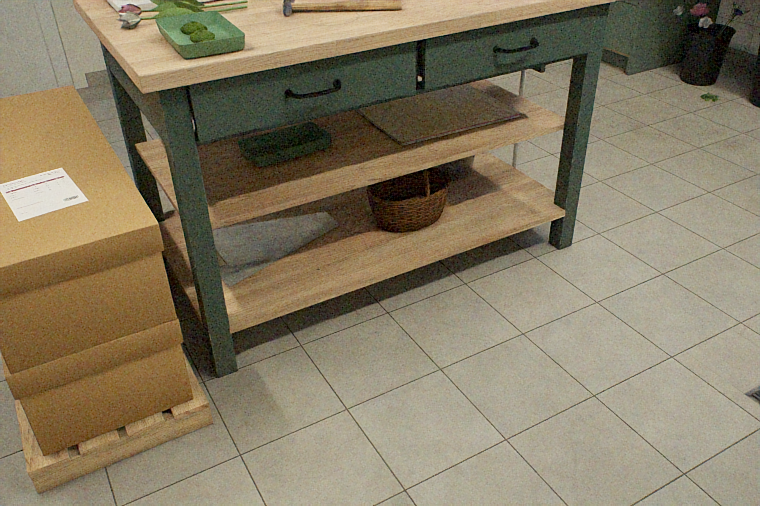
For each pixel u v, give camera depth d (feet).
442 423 5.945
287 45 5.155
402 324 7.052
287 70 5.276
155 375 5.521
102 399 5.378
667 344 6.730
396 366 6.541
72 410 5.289
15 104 6.791
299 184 6.398
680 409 6.031
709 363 6.501
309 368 6.540
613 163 9.957
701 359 6.548
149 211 5.009
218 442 5.817
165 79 4.758
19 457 5.729
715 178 9.523
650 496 5.303
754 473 5.464
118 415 5.527
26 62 12.255
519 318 7.098
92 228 4.827
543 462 5.585
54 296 4.759
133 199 5.162
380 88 5.771
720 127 10.919
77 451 5.475
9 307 4.634
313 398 6.217
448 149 6.960
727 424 5.882
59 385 5.129
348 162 6.758
